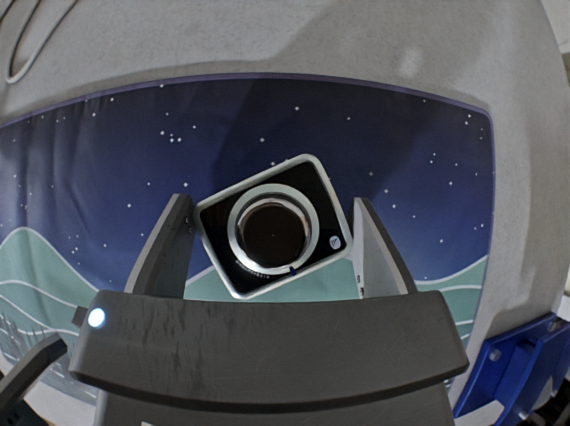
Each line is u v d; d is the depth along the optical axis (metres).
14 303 0.118
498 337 0.143
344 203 0.126
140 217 0.120
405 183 0.127
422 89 0.125
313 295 0.130
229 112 0.118
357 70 0.122
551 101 0.132
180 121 0.117
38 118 0.107
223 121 0.118
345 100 0.121
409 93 0.122
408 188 0.127
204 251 0.124
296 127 0.121
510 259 0.141
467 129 0.126
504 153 0.133
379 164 0.125
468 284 0.137
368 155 0.124
